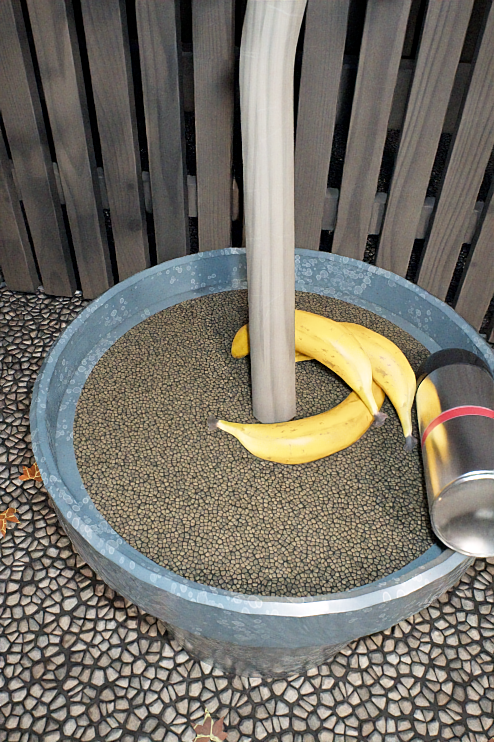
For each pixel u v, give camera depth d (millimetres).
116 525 472
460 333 591
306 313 526
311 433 498
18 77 767
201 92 750
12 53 748
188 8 2314
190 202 881
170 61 729
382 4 660
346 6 665
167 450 522
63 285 987
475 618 703
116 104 774
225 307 655
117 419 545
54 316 1047
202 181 831
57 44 734
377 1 658
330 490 498
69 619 691
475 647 680
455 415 442
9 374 951
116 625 688
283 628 406
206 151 801
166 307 654
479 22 2215
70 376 577
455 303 915
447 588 457
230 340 619
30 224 915
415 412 558
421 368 535
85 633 681
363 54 696
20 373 953
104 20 709
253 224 430
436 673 660
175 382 577
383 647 678
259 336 488
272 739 613
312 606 393
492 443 407
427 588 417
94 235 913
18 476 822
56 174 880
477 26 2224
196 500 489
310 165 793
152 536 466
